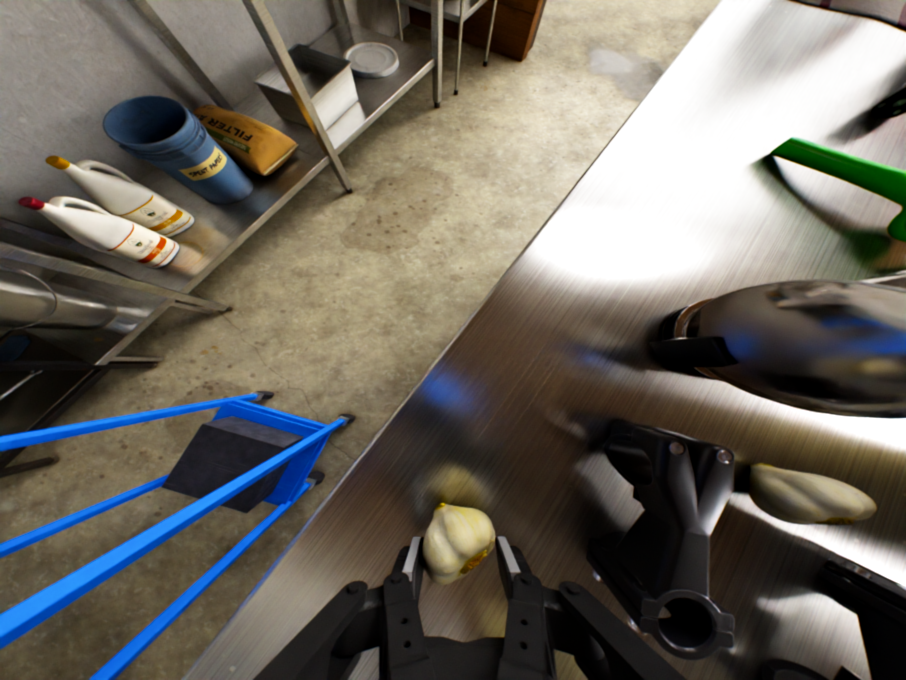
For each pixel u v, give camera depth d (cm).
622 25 145.9
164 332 103.0
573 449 16.2
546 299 18.4
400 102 130.8
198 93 93.8
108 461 92.5
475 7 105.5
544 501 15.5
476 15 128.3
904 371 8.0
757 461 16.3
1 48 61.9
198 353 101.4
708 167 21.1
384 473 15.7
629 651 7.0
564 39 142.6
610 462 16.1
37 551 86.2
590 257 19.1
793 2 25.7
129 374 99.2
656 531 12.5
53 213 62.0
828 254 19.6
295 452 57.9
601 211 20.0
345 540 14.9
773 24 25.0
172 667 80.2
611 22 146.2
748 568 15.0
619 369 17.4
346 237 113.7
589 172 20.8
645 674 6.4
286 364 101.1
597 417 16.7
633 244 19.5
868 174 18.4
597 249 19.3
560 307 18.2
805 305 9.6
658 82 23.1
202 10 82.5
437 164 123.0
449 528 12.3
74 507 89.2
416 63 107.6
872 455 16.5
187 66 83.3
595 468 16.0
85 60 71.7
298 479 72.8
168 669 80.1
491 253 113.3
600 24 145.7
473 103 131.5
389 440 16.1
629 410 16.8
